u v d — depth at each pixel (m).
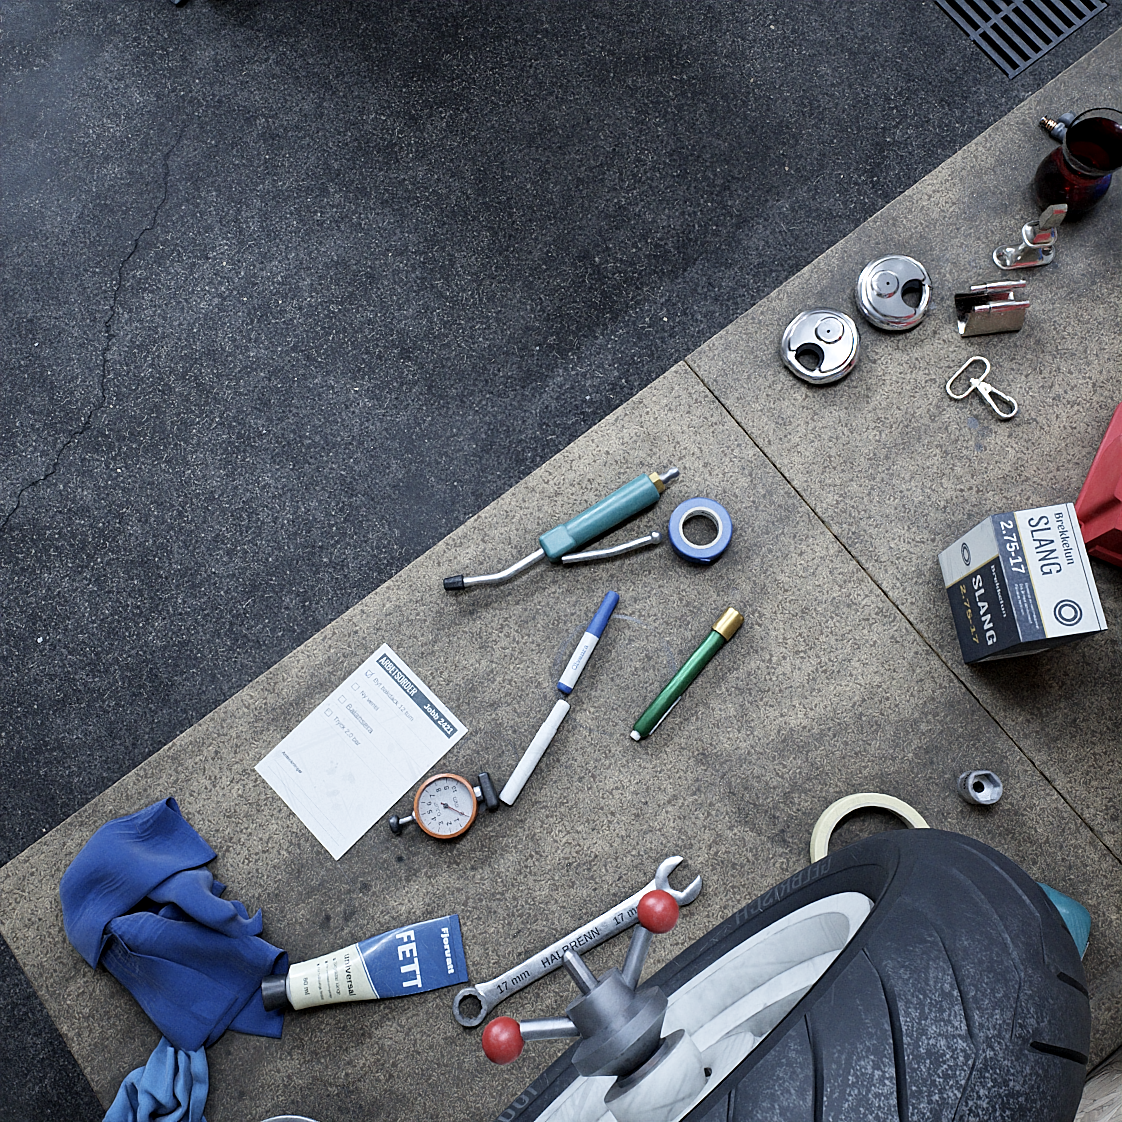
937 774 0.898
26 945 0.902
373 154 2.030
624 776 0.908
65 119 2.071
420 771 0.915
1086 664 0.911
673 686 0.908
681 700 0.919
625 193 1.991
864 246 0.999
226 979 0.881
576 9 2.075
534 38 2.066
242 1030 0.879
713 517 0.940
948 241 0.997
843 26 2.041
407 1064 0.869
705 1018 0.668
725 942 0.693
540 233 1.982
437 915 0.891
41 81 2.089
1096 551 0.906
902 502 0.947
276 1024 0.879
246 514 1.893
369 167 2.025
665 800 0.902
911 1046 0.390
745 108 2.016
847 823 0.892
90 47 2.100
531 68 2.053
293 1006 0.864
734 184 1.985
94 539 1.895
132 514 1.902
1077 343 0.970
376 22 2.088
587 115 2.028
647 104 2.027
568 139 2.019
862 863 0.597
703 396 0.976
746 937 0.680
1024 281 0.945
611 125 2.021
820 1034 0.397
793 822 0.894
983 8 2.035
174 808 0.917
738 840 0.893
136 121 2.064
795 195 1.975
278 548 1.878
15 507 1.914
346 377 1.939
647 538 0.933
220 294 1.984
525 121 2.031
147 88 2.078
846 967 0.424
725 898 0.884
